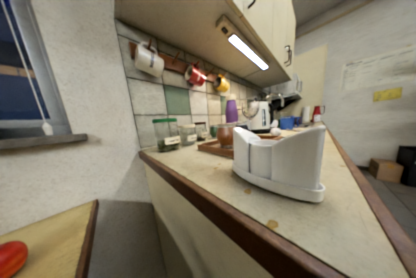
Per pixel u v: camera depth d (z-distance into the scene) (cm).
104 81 38.7
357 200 11.2
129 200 46.7
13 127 33.3
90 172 37.9
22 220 29.5
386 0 137.9
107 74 39.1
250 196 13.2
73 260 20.5
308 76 159.6
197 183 17.1
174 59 50.6
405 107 141.5
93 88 36.9
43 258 21.3
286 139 11.6
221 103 84.6
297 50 205.4
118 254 45.4
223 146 36.3
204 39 52.2
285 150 11.9
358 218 9.3
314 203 11.3
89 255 22.5
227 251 14.2
